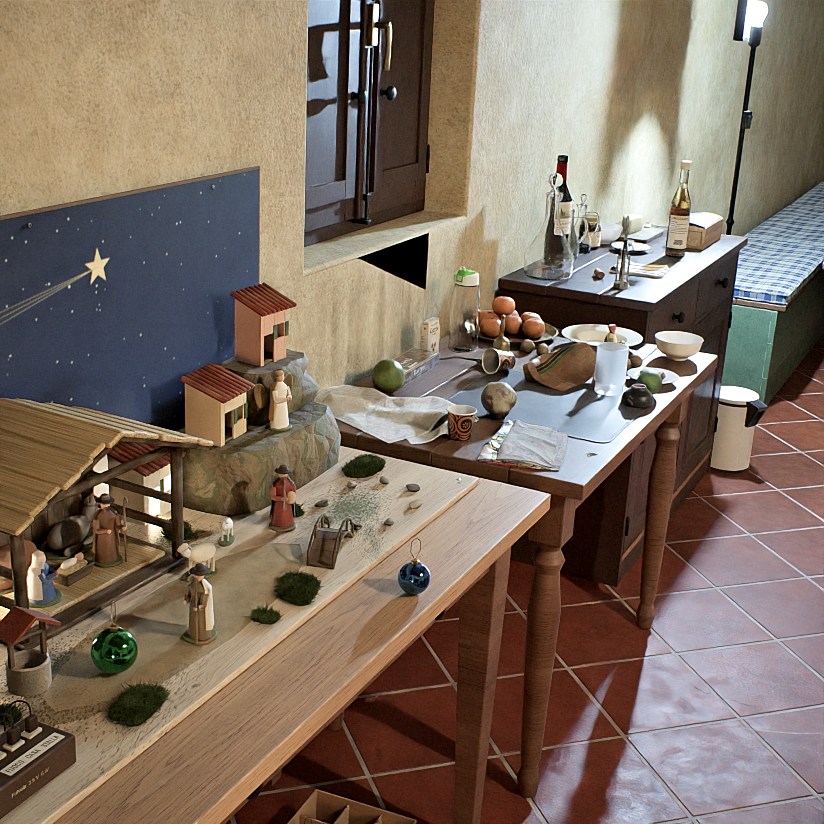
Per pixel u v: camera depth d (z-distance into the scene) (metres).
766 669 3.224
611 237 3.988
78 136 1.910
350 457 2.374
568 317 3.452
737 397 4.440
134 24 1.976
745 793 2.724
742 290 5.096
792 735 2.944
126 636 1.600
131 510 1.950
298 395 2.305
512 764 2.782
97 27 1.903
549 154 3.729
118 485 1.945
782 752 2.877
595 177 4.154
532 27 3.426
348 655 1.712
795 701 3.086
